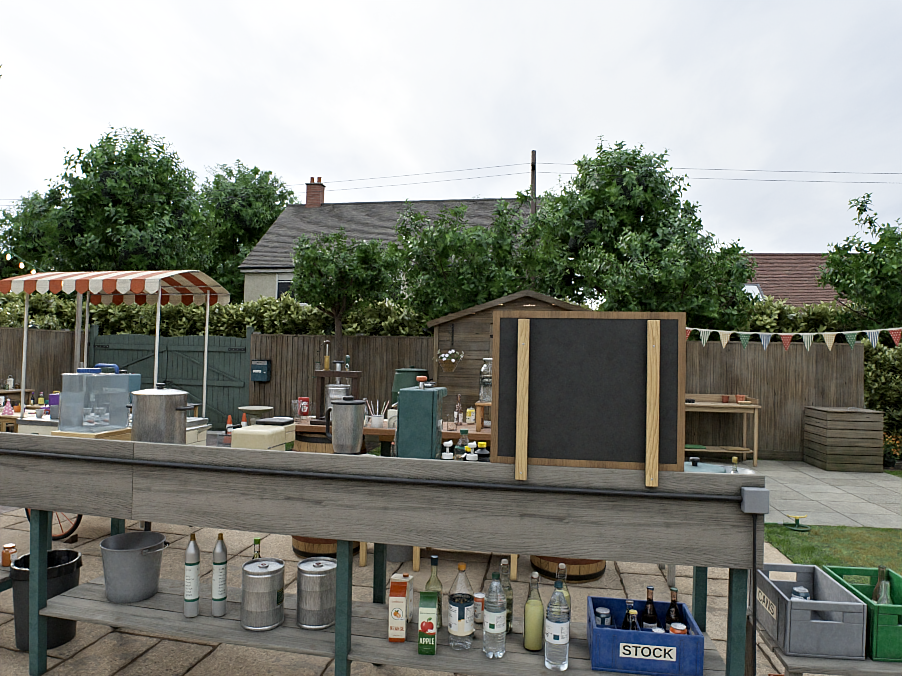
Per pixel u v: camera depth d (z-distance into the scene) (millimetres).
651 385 1921
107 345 10438
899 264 10348
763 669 2590
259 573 2300
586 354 1990
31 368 9698
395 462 2082
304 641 2228
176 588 2685
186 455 2229
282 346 9815
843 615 1901
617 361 1971
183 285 4773
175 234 20247
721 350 8588
